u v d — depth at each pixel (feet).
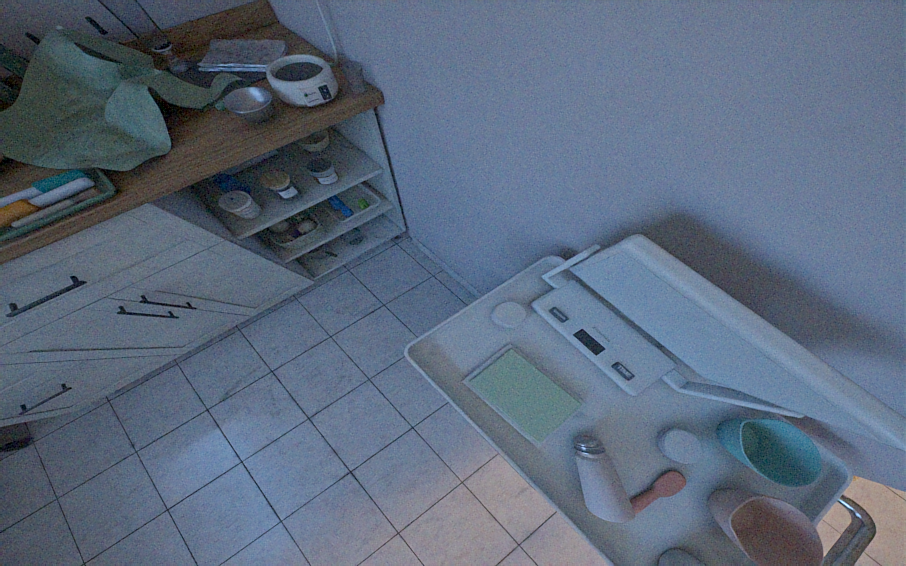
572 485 1.184
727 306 0.714
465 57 1.152
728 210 0.876
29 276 1.624
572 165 1.174
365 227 4.182
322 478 3.273
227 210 2.255
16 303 1.721
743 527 1.118
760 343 0.696
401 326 3.973
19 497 3.218
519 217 1.772
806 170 0.684
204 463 3.338
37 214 1.370
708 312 0.752
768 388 0.839
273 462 3.338
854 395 0.631
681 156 0.857
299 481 3.263
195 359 3.811
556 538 3.048
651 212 1.075
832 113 0.592
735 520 1.128
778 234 0.828
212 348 3.867
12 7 1.480
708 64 0.668
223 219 2.452
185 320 2.922
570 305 1.422
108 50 1.638
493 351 1.403
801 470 1.090
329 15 1.605
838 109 0.582
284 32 2.064
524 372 1.318
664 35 0.685
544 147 1.209
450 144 1.710
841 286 0.813
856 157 0.613
